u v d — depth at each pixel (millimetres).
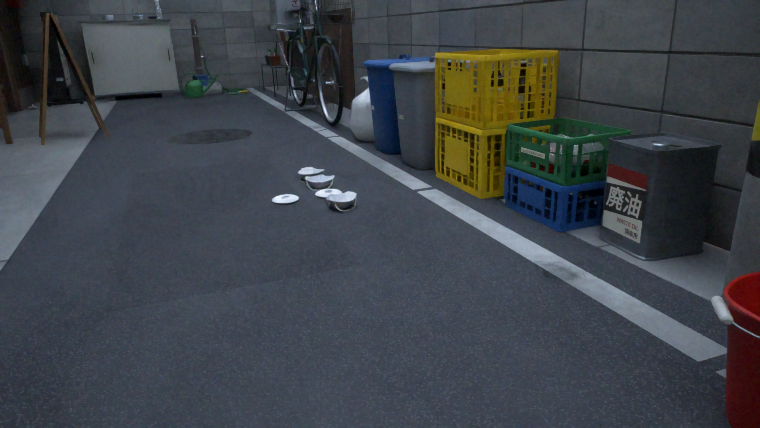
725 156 1706
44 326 1445
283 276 1682
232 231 2084
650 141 1765
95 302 1565
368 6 4374
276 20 4996
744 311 899
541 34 2440
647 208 1651
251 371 1216
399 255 1805
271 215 2249
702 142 1703
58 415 1100
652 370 1167
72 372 1240
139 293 1608
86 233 2126
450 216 2156
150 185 2778
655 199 1631
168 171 3053
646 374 1155
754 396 922
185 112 5398
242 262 1797
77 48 6756
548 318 1386
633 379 1140
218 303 1530
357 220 2152
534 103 2316
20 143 4067
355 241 1939
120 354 1302
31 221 2292
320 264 1758
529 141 2038
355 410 1079
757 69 1577
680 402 1068
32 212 2412
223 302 1535
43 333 1411
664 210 1644
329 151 3405
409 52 3771
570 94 2319
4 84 5838
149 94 7181
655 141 1729
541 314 1406
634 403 1069
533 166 2105
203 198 2521
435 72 2577
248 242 1968
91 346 1342
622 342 1272
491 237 1927
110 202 2517
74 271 1781
